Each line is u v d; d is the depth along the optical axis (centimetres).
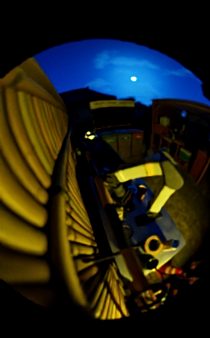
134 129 216.9
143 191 60.9
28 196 9.6
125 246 15.8
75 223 26.8
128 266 12.1
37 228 9.4
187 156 154.7
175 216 108.5
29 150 12.1
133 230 43.1
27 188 10.7
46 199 15.0
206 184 123.0
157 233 39.4
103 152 144.6
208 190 109.0
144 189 59.4
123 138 205.2
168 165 19.1
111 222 21.6
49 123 25.8
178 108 173.7
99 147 154.2
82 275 11.7
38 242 7.5
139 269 10.6
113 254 17.1
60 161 28.1
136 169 28.4
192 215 94.4
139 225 45.7
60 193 17.7
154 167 23.8
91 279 14.0
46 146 20.7
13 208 6.6
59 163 27.0
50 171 20.8
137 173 29.3
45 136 21.5
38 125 16.1
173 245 23.3
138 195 59.0
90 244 34.4
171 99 108.9
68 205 26.5
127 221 50.3
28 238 6.2
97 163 144.0
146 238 39.3
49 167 20.4
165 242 30.3
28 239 6.2
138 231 43.9
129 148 230.4
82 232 31.3
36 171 14.3
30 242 6.2
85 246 25.6
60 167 25.3
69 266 7.6
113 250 38.1
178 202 125.0
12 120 6.6
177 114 208.3
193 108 86.5
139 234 42.3
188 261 35.4
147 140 364.2
